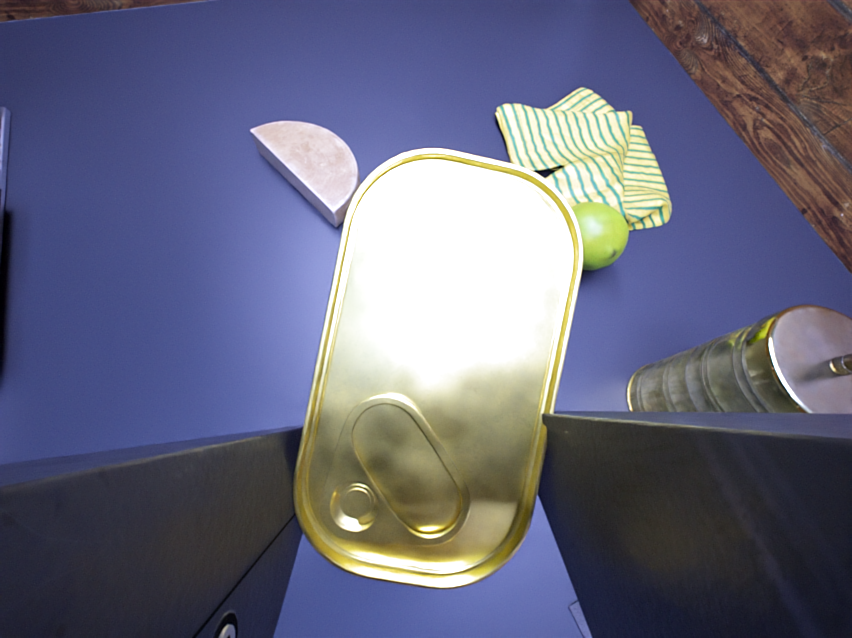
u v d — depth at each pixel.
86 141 0.400
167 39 0.467
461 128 0.451
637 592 0.052
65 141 0.398
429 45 0.503
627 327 0.369
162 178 0.390
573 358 0.352
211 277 0.353
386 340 0.087
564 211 0.087
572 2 0.566
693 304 0.385
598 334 0.363
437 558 0.088
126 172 0.389
